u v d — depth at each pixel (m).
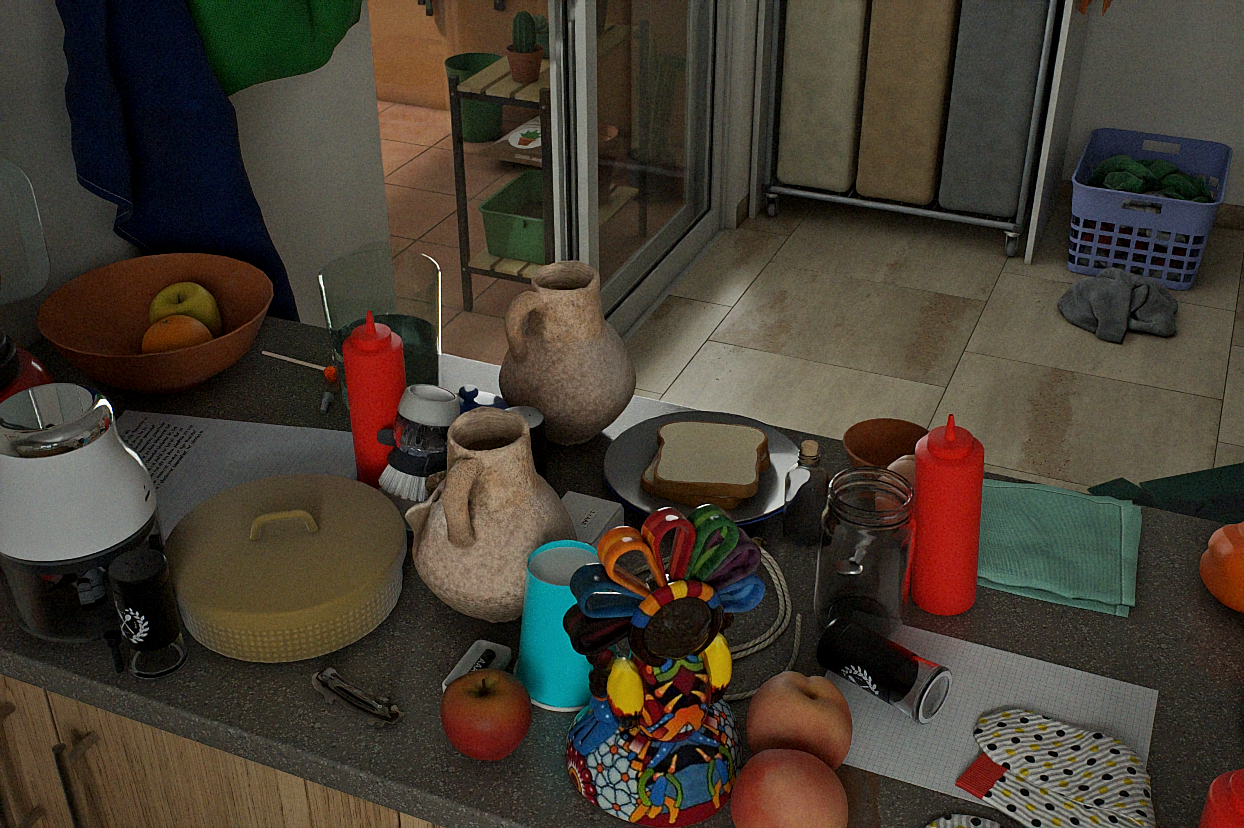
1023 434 3.196
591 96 3.106
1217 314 3.688
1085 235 3.887
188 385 1.557
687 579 0.976
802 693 1.045
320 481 1.306
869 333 3.604
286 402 1.549
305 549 1.212
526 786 1.071
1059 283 3.844
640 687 0.997
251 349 1.650
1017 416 3.262
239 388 1.575
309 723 1.128
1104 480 3.039
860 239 4.089
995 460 3.106
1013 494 1.379
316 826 1.175
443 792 1.066
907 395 3.343
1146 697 1.150
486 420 1.187
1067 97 3.937
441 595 1.183
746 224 4.180
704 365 3.467
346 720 1.131
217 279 1.666
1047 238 4.091
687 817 1.029
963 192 3.958
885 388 3.371
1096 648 1.202
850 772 1.082
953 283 3.845
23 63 1.571
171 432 1.496
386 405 1.339
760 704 1.048
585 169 3.173
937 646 1.203
